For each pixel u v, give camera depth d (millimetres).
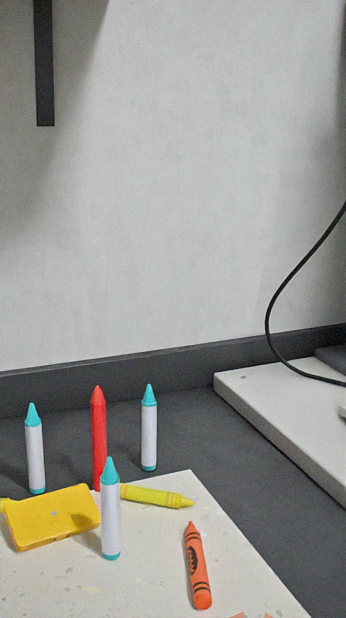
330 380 811
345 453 645
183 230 803
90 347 797
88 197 743
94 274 773
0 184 700
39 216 727
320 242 736
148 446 647
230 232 830
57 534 536
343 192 884
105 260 773
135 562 520
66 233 745
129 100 730
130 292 798
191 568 498
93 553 530
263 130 808
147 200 773
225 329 869
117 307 797
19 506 547
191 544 523
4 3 648
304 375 829
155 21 716
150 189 771
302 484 636
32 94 686
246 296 868
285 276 884
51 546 537
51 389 772
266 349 883
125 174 753
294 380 822
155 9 712
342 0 801
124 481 638
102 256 770
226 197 814
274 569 514
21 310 749
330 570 512
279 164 831
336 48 817
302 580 501
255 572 509
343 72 831
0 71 666
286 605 473
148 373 820
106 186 748
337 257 911
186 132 768
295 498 612
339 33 813
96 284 777
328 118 841
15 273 734
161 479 641
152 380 825
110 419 767
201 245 819
